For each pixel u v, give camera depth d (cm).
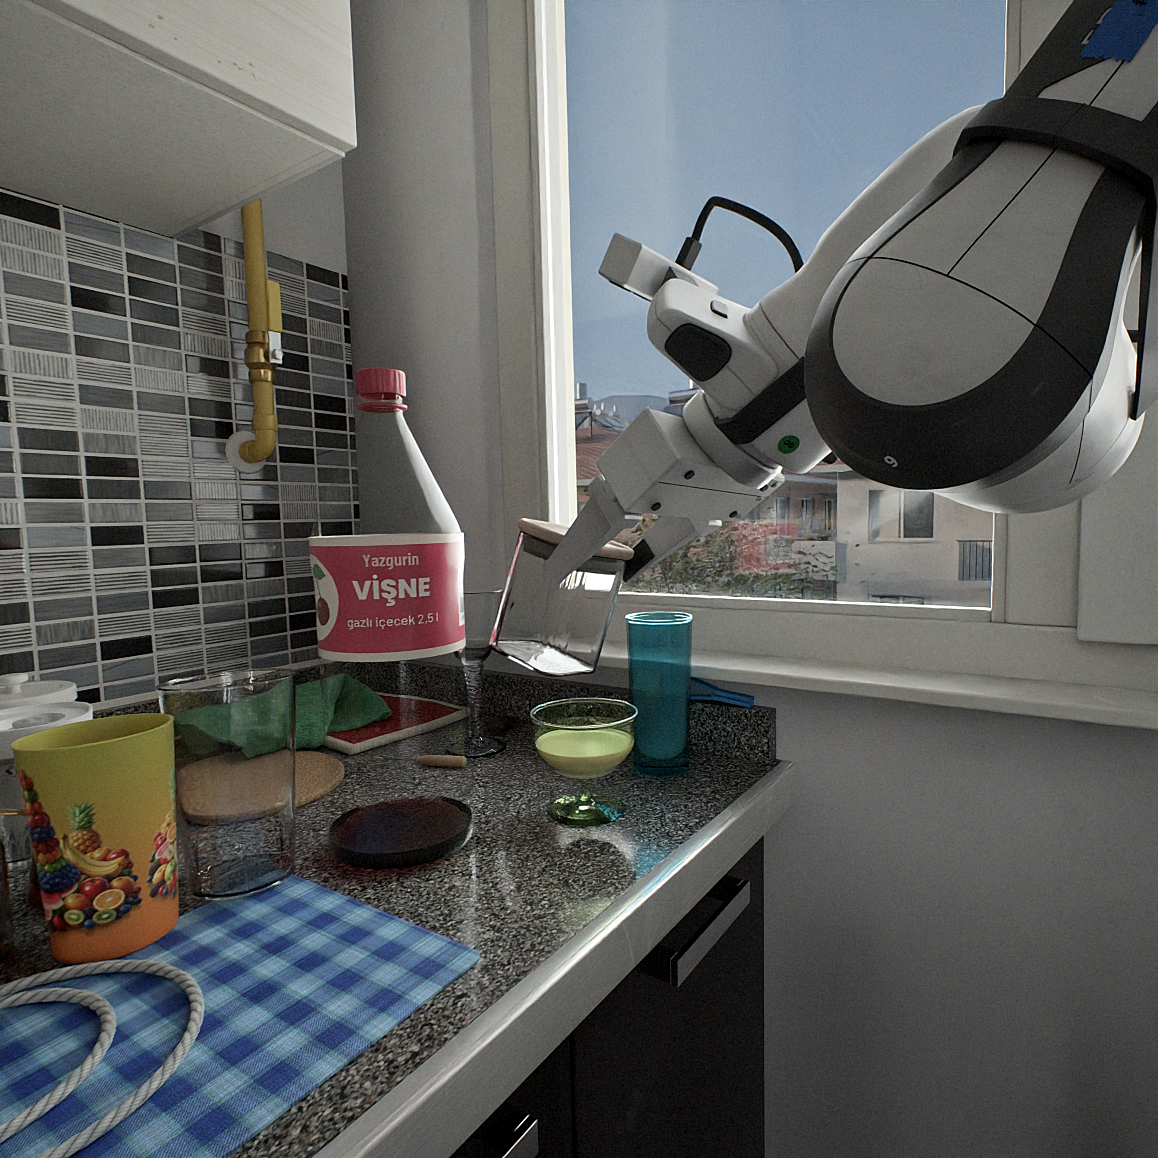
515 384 91.1
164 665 83.9
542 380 89.4
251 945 42.0
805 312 35.6
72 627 76.1
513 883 48.9
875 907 68.1
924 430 24.0
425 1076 31.9
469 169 88.5
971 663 64.4
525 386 90.2
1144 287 23.6
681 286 39.3
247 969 39.8
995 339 22.2
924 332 23.2
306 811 62.1
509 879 49.4
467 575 94.6
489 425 91.6
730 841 57.5
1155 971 56.2
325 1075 31.9
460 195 89.6
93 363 77.0
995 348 22.2
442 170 91.0
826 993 71.5
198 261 85.7
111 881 40.6
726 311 38.3
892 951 67.5
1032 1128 62.1
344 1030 34.8
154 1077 31.3
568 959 40.2
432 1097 31.1
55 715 57.0
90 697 77.7
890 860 66.9
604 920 44.0
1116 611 56.4
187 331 84.9
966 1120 65.1
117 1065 32.9
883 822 67.0
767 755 70.8
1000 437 23.3
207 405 87.1
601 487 42.2
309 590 99.4
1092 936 58.4
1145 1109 57.3
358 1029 34.8
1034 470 26.6
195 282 85.5
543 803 62.5
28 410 72.4
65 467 75.2
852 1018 70.3
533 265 88.5
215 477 88.2
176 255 83.6
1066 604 60.0
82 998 36.9
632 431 39.6
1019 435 23.1
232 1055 33.3
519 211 88.4
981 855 62.5
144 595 81.9
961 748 62.7
